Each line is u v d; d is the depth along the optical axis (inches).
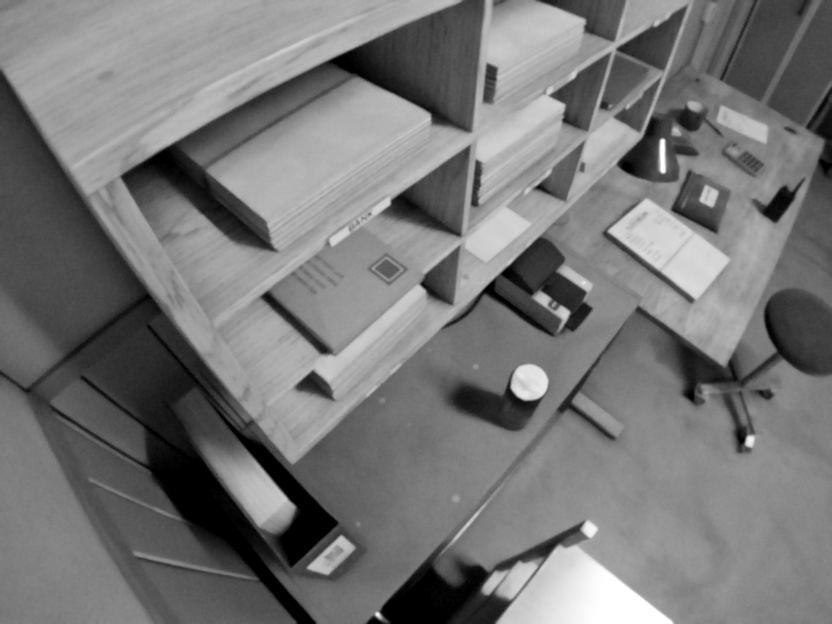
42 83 7.74
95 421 23.57
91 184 6.60
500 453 34.80
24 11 10.32
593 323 41.11
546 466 64.88
